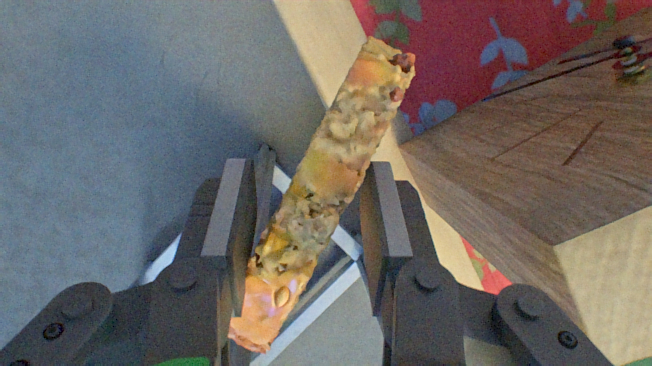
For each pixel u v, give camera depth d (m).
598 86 0.169
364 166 0.102
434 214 0.253
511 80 0.236
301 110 1.081
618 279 0.101
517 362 0.081
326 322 1.233
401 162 0.243
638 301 0.103
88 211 1.089
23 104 1.011
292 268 0.106
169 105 1.047
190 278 0.081
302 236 0.105
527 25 0.230
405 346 0.074
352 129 0.105
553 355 0.073
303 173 0.103
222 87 1.049
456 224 0.195
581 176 0.120
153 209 1.104
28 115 1.018
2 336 1.147
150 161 1.075
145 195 1.094
